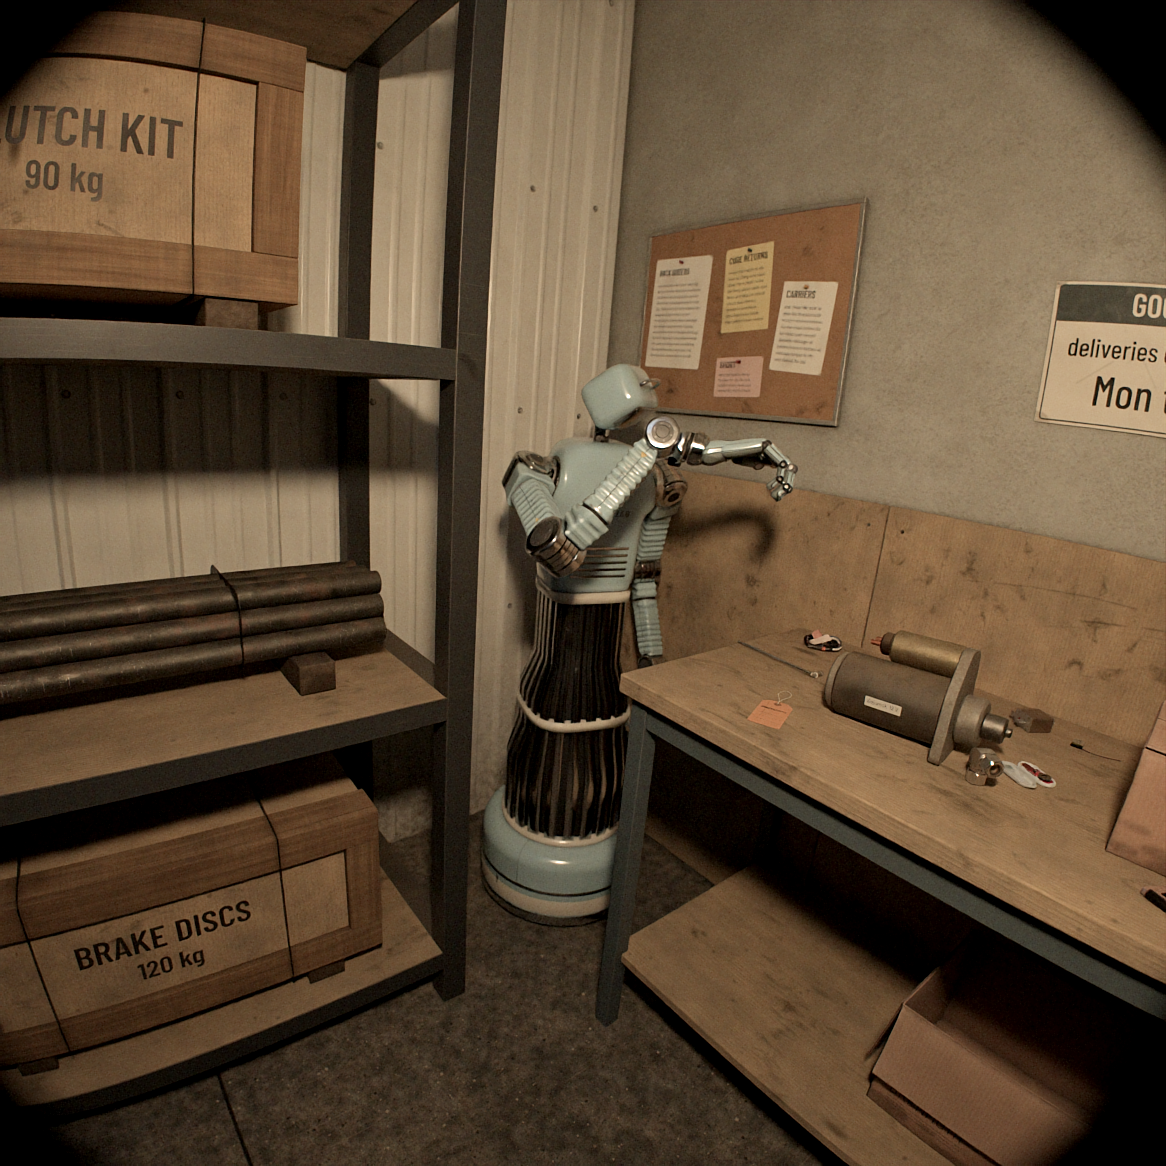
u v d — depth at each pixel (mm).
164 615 1118
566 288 1912
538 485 1392
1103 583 1092
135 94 775
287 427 1538
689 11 1633
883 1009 1276
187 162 847
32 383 1192
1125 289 999
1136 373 1009
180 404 1380
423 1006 1474
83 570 1342
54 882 989
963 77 1141
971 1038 1191
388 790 1991
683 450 1200
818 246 1451
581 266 1912
